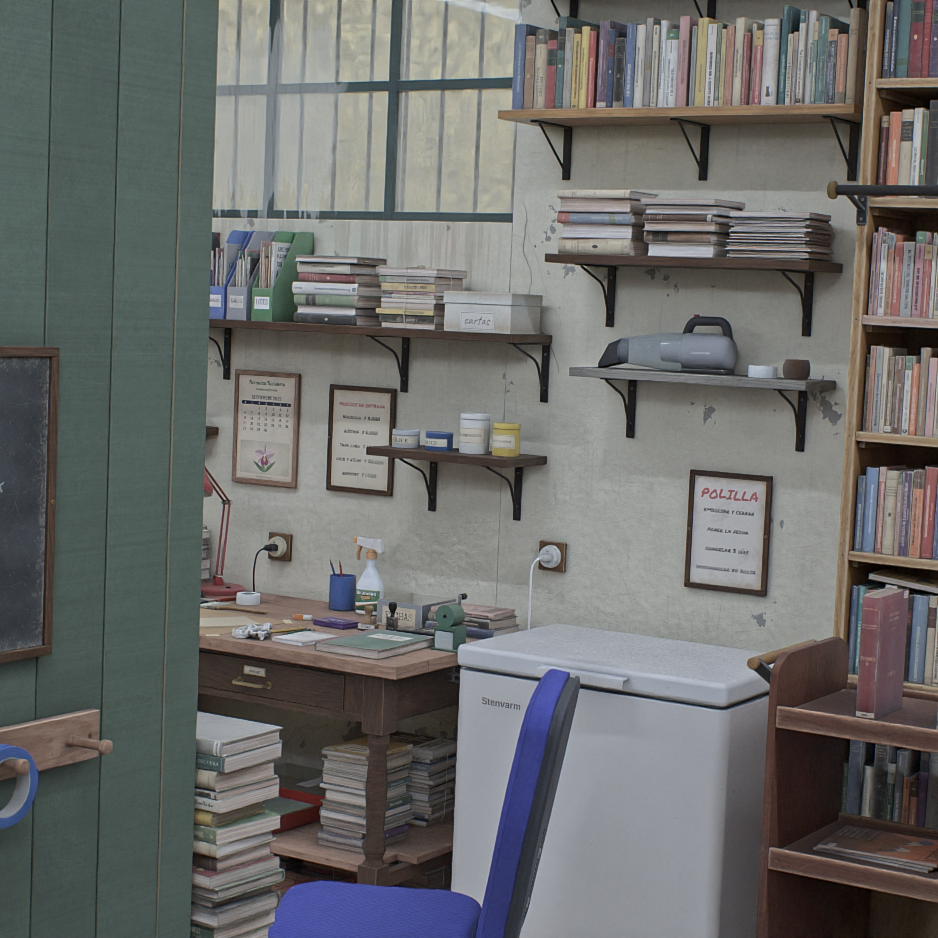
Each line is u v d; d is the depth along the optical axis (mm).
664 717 4974
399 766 5608
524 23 5799
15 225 2778
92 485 2950
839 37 5065
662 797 4988
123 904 3083
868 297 4987
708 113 5234
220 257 6202
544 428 5828
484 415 5780
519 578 5898
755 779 5066
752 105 5168
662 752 4982
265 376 6356
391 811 5583
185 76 3049
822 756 4854
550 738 3999
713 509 5537
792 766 4700
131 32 2943
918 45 4877
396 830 5616
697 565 5572
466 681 5284
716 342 5365
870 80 4916
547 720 4000
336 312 5977
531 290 5829
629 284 5656
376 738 5294
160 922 3159
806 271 5313
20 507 2813
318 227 6230
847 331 5314
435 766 5796
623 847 5054
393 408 6091
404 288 5840
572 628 5630
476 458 5686
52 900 2949
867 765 5069
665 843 4989
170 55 3018
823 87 5096
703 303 5536
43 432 2839
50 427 2844
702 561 5563
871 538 4999
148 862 3125
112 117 2923
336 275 5973
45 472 2849
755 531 5472
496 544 5935
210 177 3117
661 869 4999
